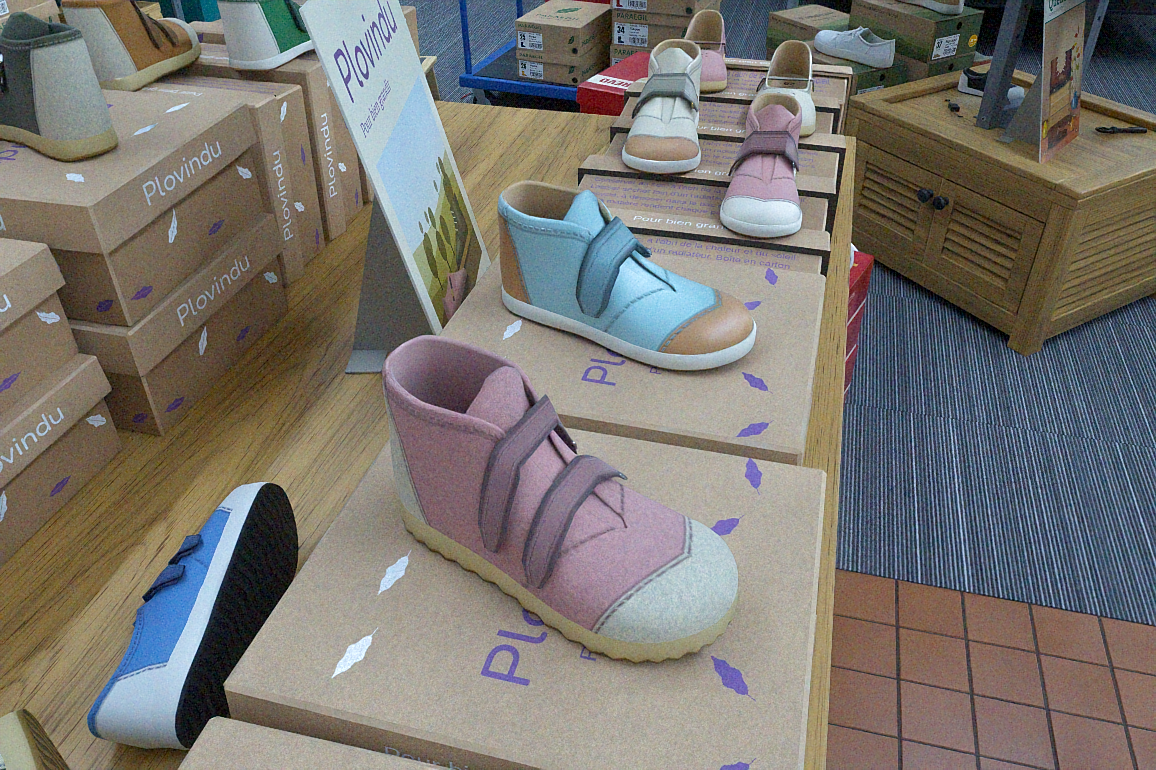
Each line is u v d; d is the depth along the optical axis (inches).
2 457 22.90
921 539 67.44
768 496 16.01
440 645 13.53
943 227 89.81
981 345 87.73
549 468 13.57
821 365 30.69
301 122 34.31
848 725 55.21
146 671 18.92
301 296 34.49
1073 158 83.98
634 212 27.14
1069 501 70.56
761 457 17.27
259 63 33.77
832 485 25.98
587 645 13.30
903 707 56.18
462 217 31.51
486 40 168.48
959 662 58.78
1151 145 86.34
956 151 85.73
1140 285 90.61
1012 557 65.97
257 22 33.10
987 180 83.78
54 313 24.50
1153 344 87.70
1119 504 70.26
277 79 34.64
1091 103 93.54
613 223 19.56
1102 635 60.53
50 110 24.59
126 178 24.62
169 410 27.87
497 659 13.33
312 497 25.70
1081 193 76.47
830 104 34.38
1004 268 85.64
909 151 90.48
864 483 72.31
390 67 26.67
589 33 127.55
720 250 25.64
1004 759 53.40
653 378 18.89
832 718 55.60
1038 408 79.86
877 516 69.37
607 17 131.72
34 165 25.37
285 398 29.41
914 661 58.87
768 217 25.26
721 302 19.23
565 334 20.25
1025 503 70.41
